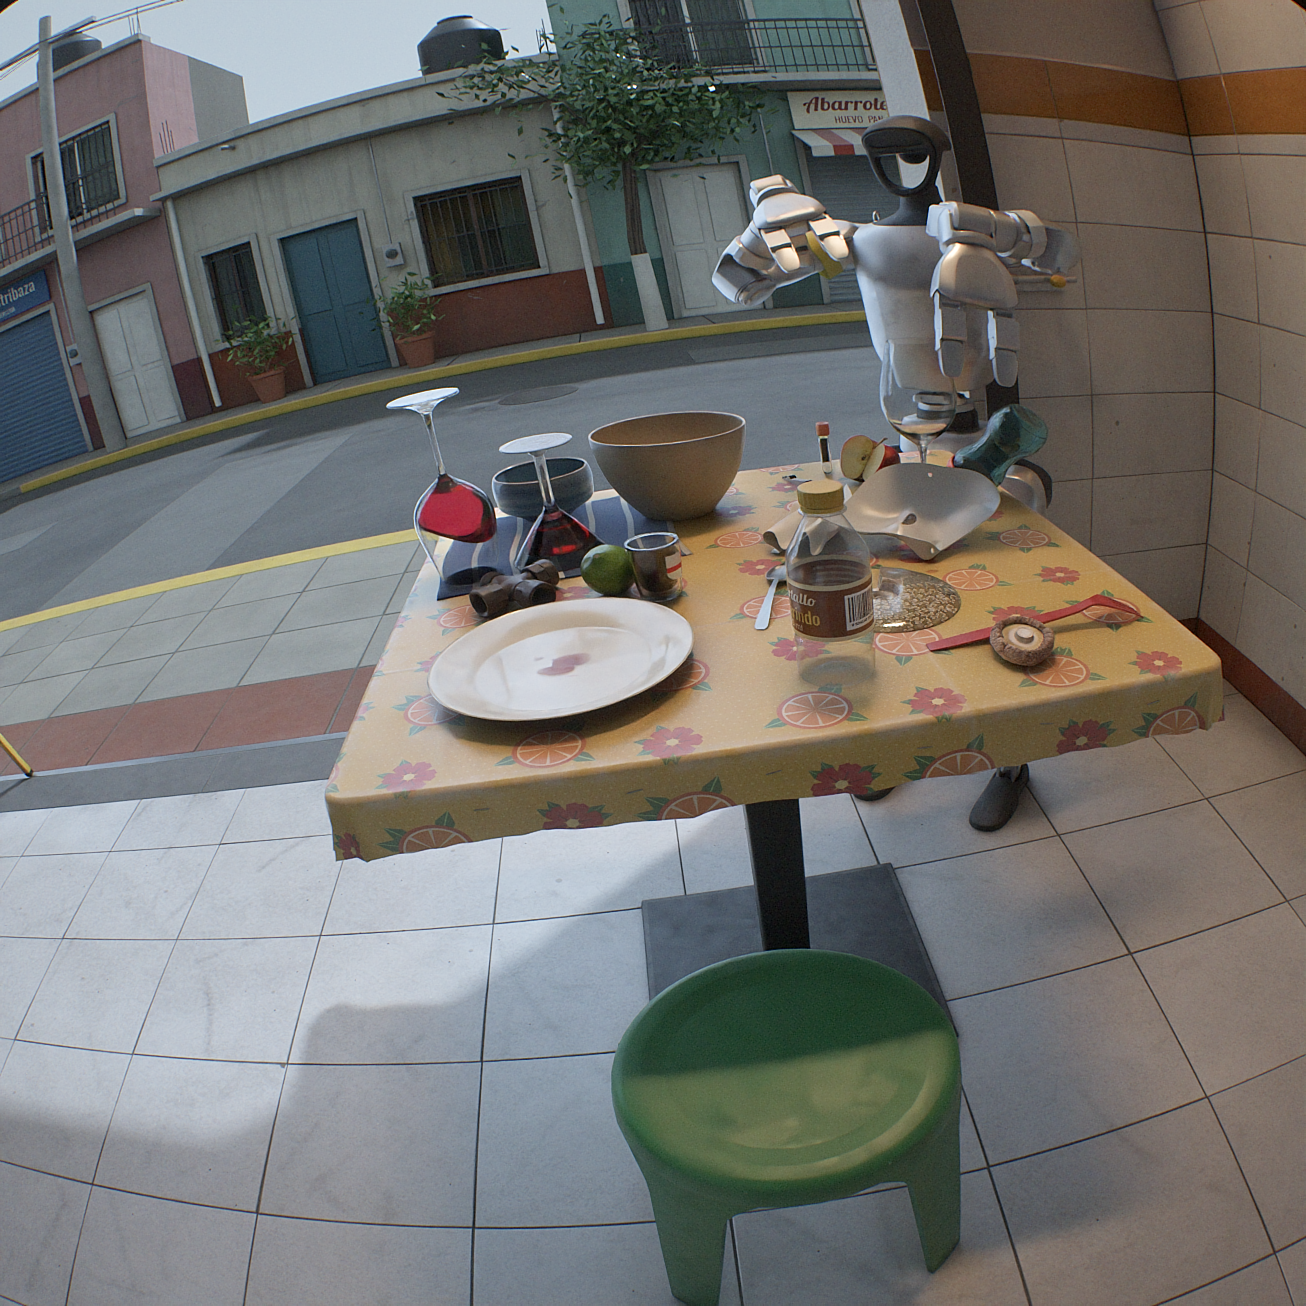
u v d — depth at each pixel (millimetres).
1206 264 1387
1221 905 1196
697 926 1396
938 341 788
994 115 1234
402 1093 1137
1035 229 816
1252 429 1453
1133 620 691
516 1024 1254
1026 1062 1034
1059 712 615
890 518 919
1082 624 699
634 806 634
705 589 866
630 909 1468
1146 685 608
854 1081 645
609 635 792
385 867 1647
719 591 857
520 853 1641
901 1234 823
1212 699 618
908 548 890
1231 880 1238
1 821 1948
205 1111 1096
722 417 1077
